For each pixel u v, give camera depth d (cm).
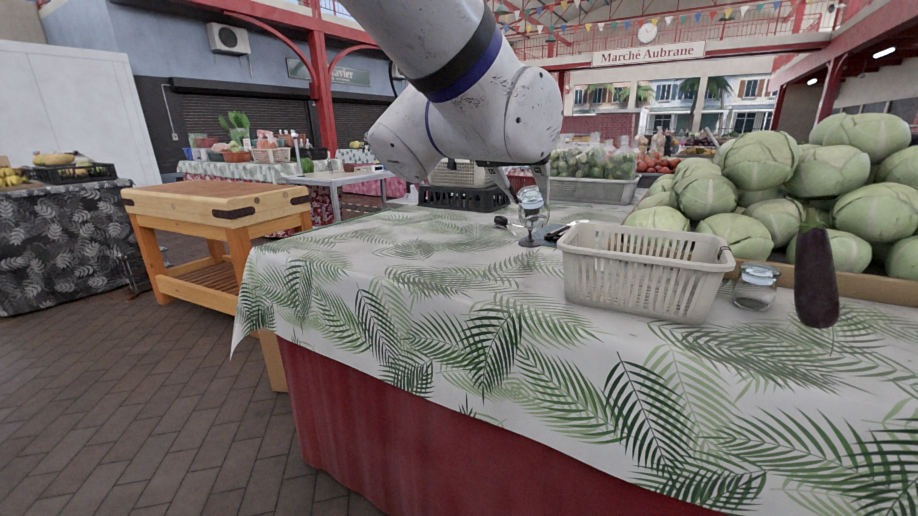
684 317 64.8
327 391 115.5
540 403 72.3
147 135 748.9
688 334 62.2
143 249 262.8
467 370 79.3
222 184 268.1
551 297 77.0
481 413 80.3
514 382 74.0
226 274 282.2
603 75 2680.0
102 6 696.5
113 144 705.4
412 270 93.1
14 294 256.0
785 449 52.2
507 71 35.3
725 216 88.8
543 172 68.3
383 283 87.2
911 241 73.8
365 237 123.0
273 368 176.8
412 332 85.8
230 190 242.1
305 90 1053.0
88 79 660.0
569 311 71.0
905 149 85.4
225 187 256.2
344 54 1059.0
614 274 67.6
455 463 94.4
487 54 33.2
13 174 261.8
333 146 1069.9
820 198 94.4
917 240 72.9
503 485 86.1
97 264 291.8
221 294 235.9
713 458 57.5
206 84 838.4
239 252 211.0
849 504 49.6
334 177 381.1
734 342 59.7
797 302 55.5
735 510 58.0
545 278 86.9
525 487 83.5
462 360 79.4
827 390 48.5
